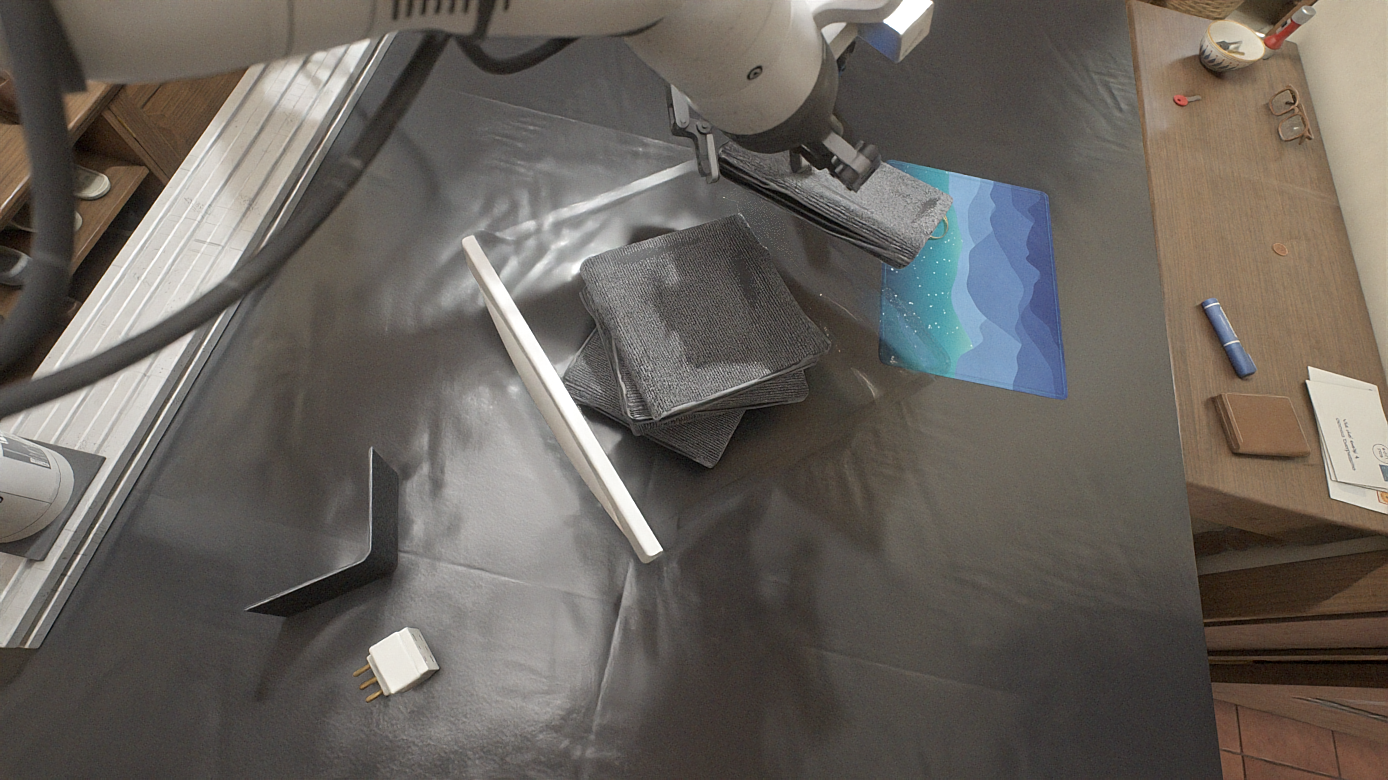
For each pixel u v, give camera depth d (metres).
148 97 1.497
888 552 0.702
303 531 0.643
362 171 0.189
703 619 0.653
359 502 0.660
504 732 0.593
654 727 0.609
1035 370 0.816
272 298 0.739
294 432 0.681
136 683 0.576
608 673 0.623
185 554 0.623
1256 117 1.197
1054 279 0.879
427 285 0.768
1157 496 0.766
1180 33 1.273
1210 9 2.305
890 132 0.956
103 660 0.580
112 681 0.575
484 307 0.765
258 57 0.152
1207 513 1.008
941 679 0.655
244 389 0.693
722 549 0.683
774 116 0.336
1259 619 1.085
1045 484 0.756
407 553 0.646
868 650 0.659
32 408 0.140
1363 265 1.068
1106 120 1.020
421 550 0.648
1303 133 1.147
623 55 0.957
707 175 0.558
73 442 0.613
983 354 0.817
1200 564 1.220
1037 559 0.718
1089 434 0.789
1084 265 0.896
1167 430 0.804
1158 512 0.758
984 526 0.726
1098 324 0.858
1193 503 0.986
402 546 0.648
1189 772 0.647
